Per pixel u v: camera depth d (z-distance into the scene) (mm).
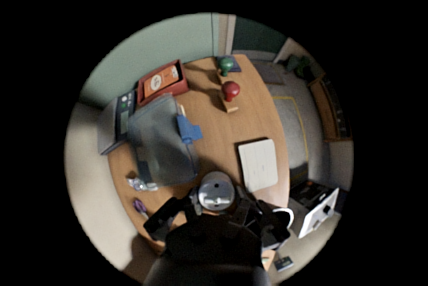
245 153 157
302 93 802
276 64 791
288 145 933
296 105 852
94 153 149
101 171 168
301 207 507
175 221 191
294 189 812
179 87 136
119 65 82
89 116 120
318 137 843
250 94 151
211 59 147
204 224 62
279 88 858
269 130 155
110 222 136
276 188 163
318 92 593
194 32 78
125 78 129
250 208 86
